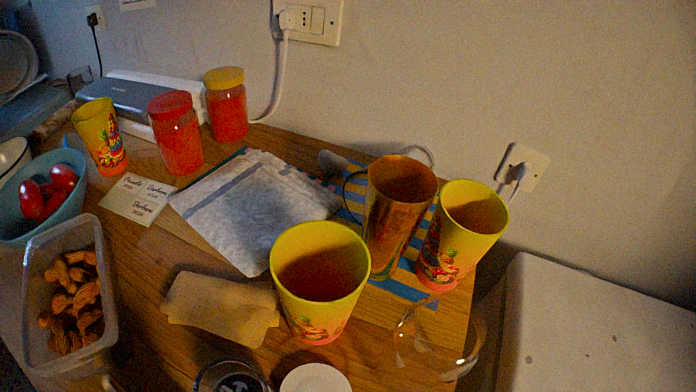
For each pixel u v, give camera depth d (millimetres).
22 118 470
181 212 395
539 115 391
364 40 426
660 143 309
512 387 306
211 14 473
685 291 425
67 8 563
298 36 447
